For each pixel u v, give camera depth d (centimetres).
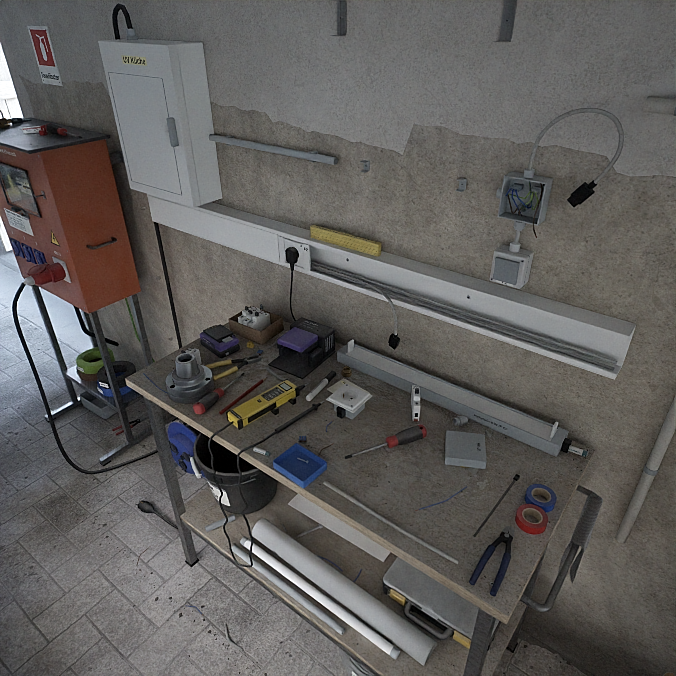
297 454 127.1
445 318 133.8
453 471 122.5
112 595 188.9
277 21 133.7
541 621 169.8
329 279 153.1
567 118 103.0
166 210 187.9
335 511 114.0
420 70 116.7
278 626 179.2
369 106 128.2
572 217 110.2
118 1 166.1
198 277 205.2
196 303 214.2
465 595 98.6
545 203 110.4
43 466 241.5
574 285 116.1
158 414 160.4
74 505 222.7
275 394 141.9
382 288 149.3
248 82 148.1
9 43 216.3
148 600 187.2
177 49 146.4
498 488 118.2
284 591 160.1
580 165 105.0
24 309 364.6
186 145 158.5
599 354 119.0
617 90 96.0
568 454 126.8
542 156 108.6
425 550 105.0
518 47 102.9
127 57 156.0
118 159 200.9
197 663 169.3
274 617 181.8
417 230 134.8
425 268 135.1
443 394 141.6
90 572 196.5
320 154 143.3
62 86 205.7
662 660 146.4
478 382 143.8
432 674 140.2
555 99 102.8
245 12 138.5
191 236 196.3
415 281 141.6
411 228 135.7
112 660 170.2
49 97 215.0
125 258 214.3
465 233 126.9
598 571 146.7
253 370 156.3
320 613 152.3
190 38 154.3
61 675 166.5
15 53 216.8
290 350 162.7
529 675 165.8
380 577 163.8
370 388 148.8
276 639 175.6
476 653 109.0
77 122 210.3
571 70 99.1
